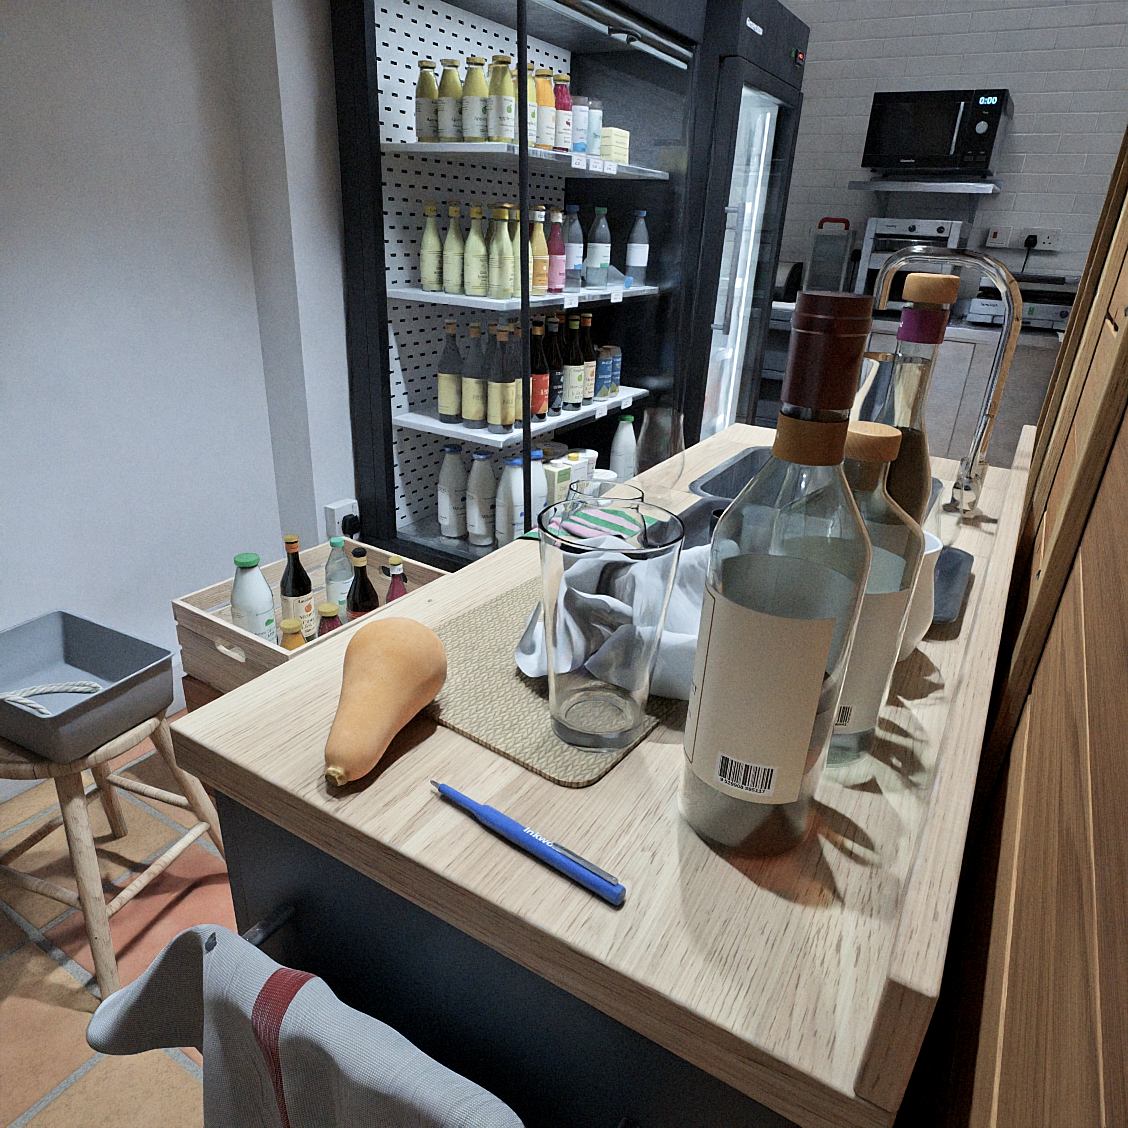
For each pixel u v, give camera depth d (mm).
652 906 396
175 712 2021
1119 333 504
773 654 377
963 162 3117
